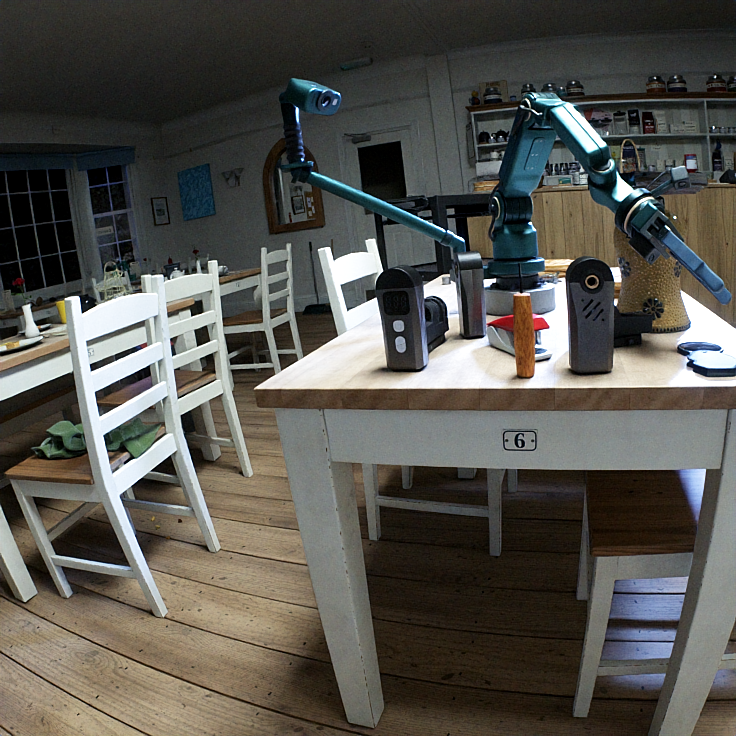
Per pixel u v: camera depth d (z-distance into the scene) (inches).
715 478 22.15
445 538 61.24
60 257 213.79
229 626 49.25
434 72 192.94
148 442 54.10
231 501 75.99
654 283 28.58
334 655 33.64
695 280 127.36
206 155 242.80
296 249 243.21
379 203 36.76
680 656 25.22
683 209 122.58
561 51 175.51
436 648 43.94
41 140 178.04
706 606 23.37
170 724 36.60
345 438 27.59
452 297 49.19
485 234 144.39
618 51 167.74
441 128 200.36
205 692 40.36
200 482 83.19
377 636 46.44
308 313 242.02
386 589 53.33
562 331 31.60
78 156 212.33
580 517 60.91
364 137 212.92
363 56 187.47
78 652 44.89
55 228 209.61
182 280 67.60
